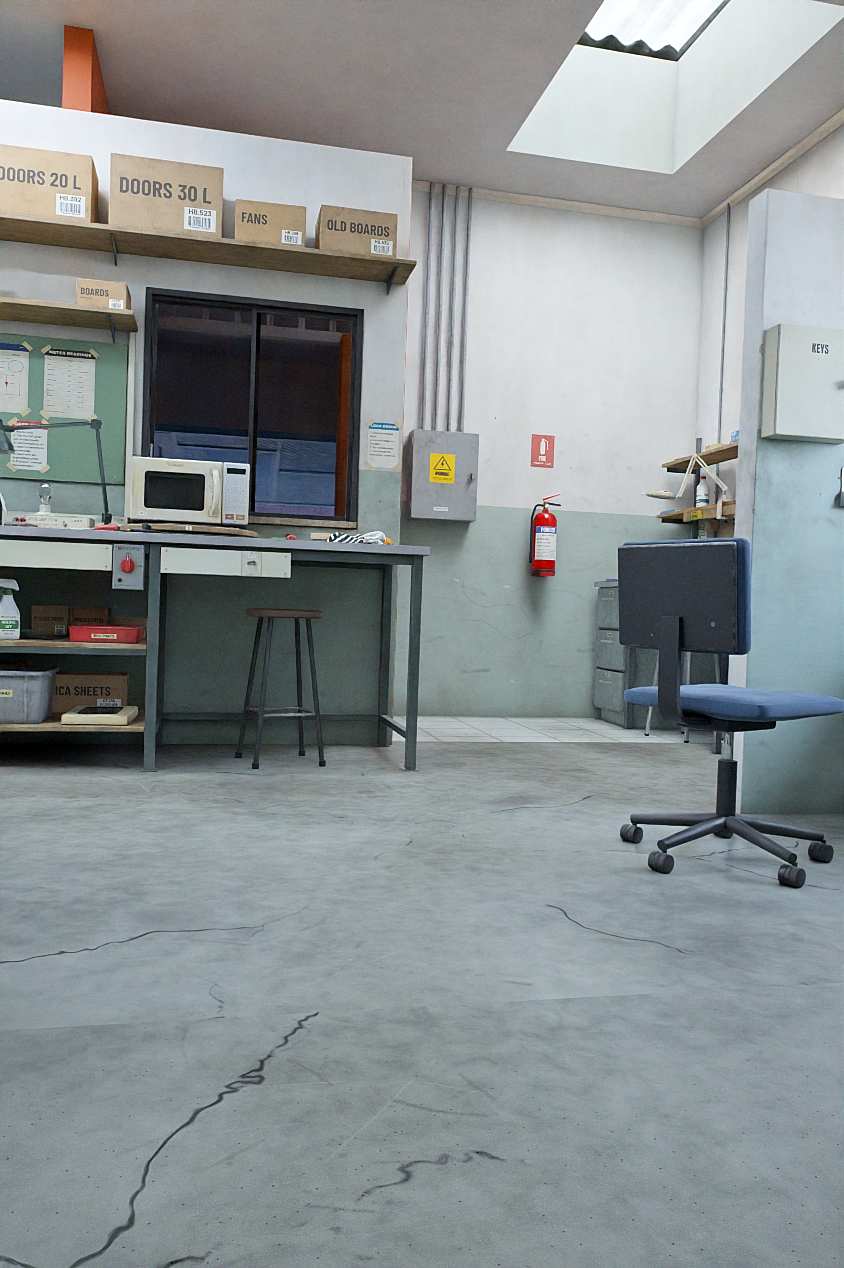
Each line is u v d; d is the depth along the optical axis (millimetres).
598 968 1809
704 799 3527
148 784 3435
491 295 5931
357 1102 1290
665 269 6174
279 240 4187
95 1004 1570
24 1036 1448
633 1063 1431
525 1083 1359
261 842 2665
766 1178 1149
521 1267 978
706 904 2237
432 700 5928
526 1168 1152
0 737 4252
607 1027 1552
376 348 4561
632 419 6157
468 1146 1194
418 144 5326
